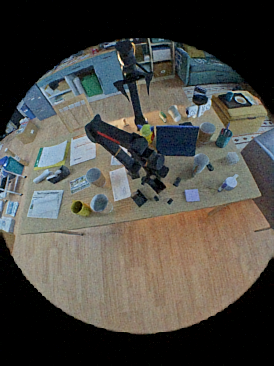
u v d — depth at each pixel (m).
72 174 0.915
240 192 0.685
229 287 1.043
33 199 0.878
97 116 0.534
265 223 1.209
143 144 0.486
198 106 0.876
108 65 1.976
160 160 0.510
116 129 0.510
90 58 1.803
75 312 1.123
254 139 0.826
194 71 2.004
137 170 0.712
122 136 0.496
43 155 1.034
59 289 1.247
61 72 1.889
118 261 1.303
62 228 0.760
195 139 0.784
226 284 1.061
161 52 2.049
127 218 0.726
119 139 0.495
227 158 0.781
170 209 0.710
